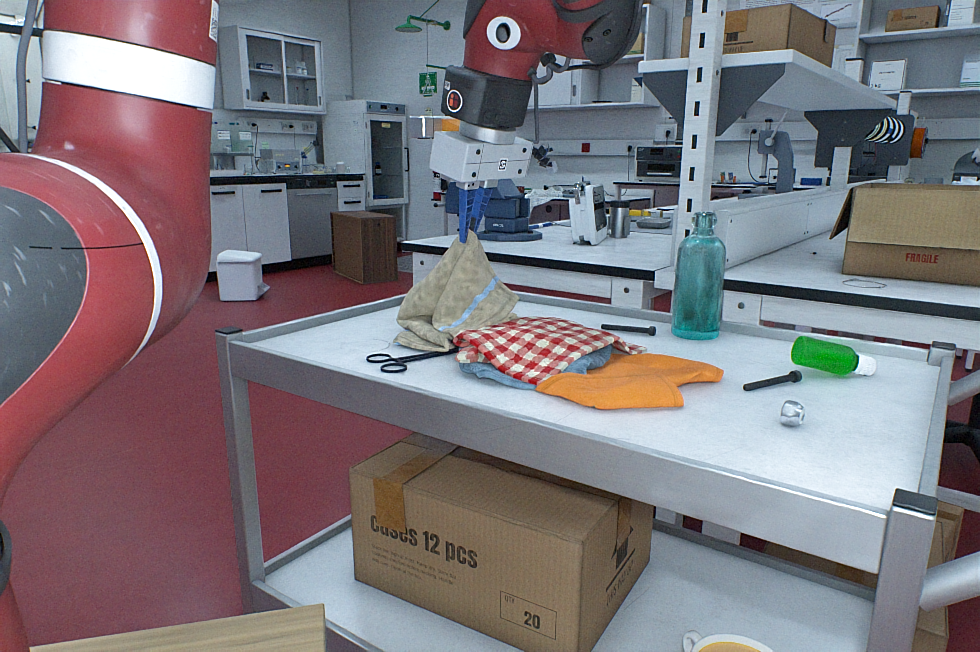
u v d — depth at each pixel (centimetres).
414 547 86.1
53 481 228.5
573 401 66.1
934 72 446.5
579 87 568.8
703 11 102.0
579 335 77.3
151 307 37.6
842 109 194.6
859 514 44.1
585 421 61.9
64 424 276.4
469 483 85.5
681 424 61.3
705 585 93.0
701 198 107.9
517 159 82.0
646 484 52.8
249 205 596.3
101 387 320.3
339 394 72.1
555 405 65.8
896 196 104.4
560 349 74.1
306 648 54.0
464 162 75.0
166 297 40.0
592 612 78.4
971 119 435.8
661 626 84.8
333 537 104.0
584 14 59.3
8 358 28.9
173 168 45.7
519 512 78.7
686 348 85.8
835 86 132.7
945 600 42.3
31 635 155.6
